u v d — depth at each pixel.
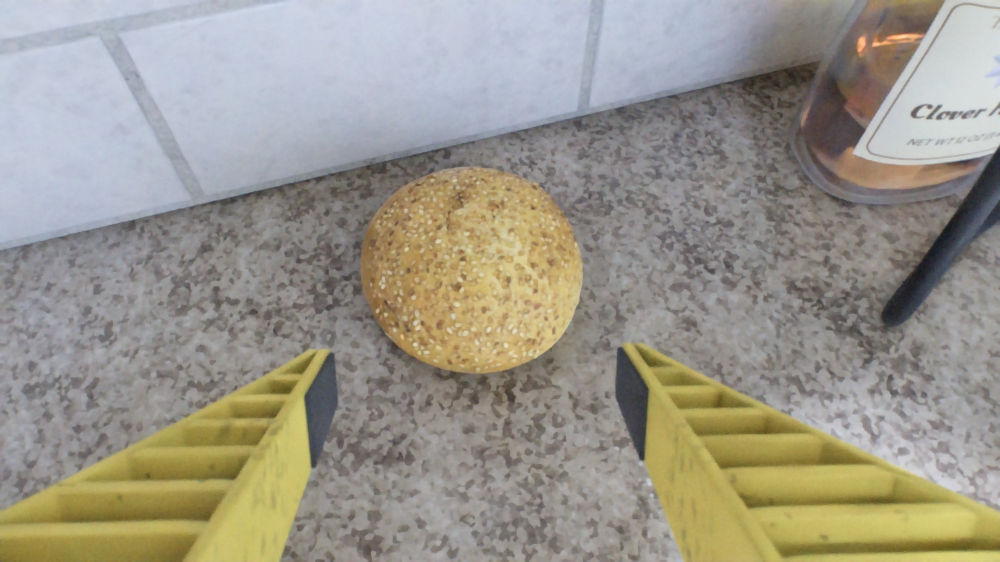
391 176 0.269
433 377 0.222
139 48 0.203
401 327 0.209
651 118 0.284
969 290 0.236
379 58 0.231
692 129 0.280
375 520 0.198
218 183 0.254
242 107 0.230
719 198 0.260
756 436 0.098
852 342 0.226
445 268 0.203
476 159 0.273
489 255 0.204
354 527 0.197
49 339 0.232
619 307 0.235
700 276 0.241
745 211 0.257
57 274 0.246
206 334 0.232
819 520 0.079
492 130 0.276
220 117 0.231
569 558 0.191
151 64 0.209
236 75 0.220
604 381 0.220
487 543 0.194
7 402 0.219
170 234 0.255
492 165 0.271
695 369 0.222
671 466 0.104
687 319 0.232
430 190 0.220
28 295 0.242
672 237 0.251
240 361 0.226
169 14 0.199
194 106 0.225
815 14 0.274
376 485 0.203
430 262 0.204
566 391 0.218
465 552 0.192
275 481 0.099
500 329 0.202
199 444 0.105
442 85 0.248
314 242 0.252
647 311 0.234
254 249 0.251
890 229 0.251
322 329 0.232
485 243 0.205
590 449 0.208
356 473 0.205
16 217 0.240
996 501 0.198
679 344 0.227
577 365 0.223
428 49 0.234
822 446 0.097
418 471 0.205
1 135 0.213
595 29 0.250
